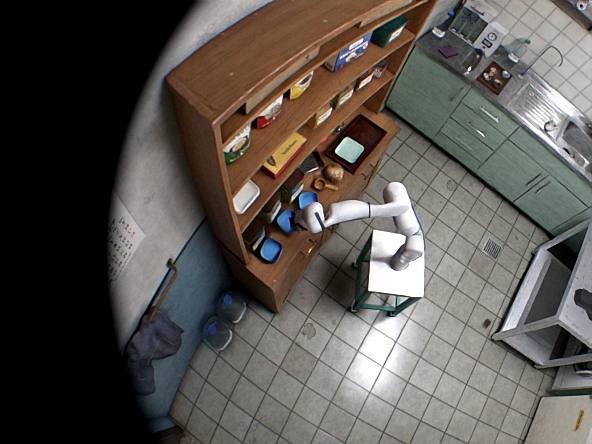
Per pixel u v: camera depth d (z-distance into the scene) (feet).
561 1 7.085
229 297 5.156
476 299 9.364
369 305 7.149
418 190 9.416
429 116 9.095
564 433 7.658
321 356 6.812
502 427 8.552
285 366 6.281
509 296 9.943
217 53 1.740
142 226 2.095
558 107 9.212
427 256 8.986
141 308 2.537
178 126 1.997
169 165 2.175
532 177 9.574
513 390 9.077
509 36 8.292
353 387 6.981
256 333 6.119
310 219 3.652
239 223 3.510
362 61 4.071
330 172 5.348
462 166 10.462
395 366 7.668
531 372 9.545
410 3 3.655
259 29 1.995
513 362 9.351
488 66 8.123
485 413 8.448
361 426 6.765
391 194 4.146
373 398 7.140
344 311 7.421
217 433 4.829
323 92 3.639
